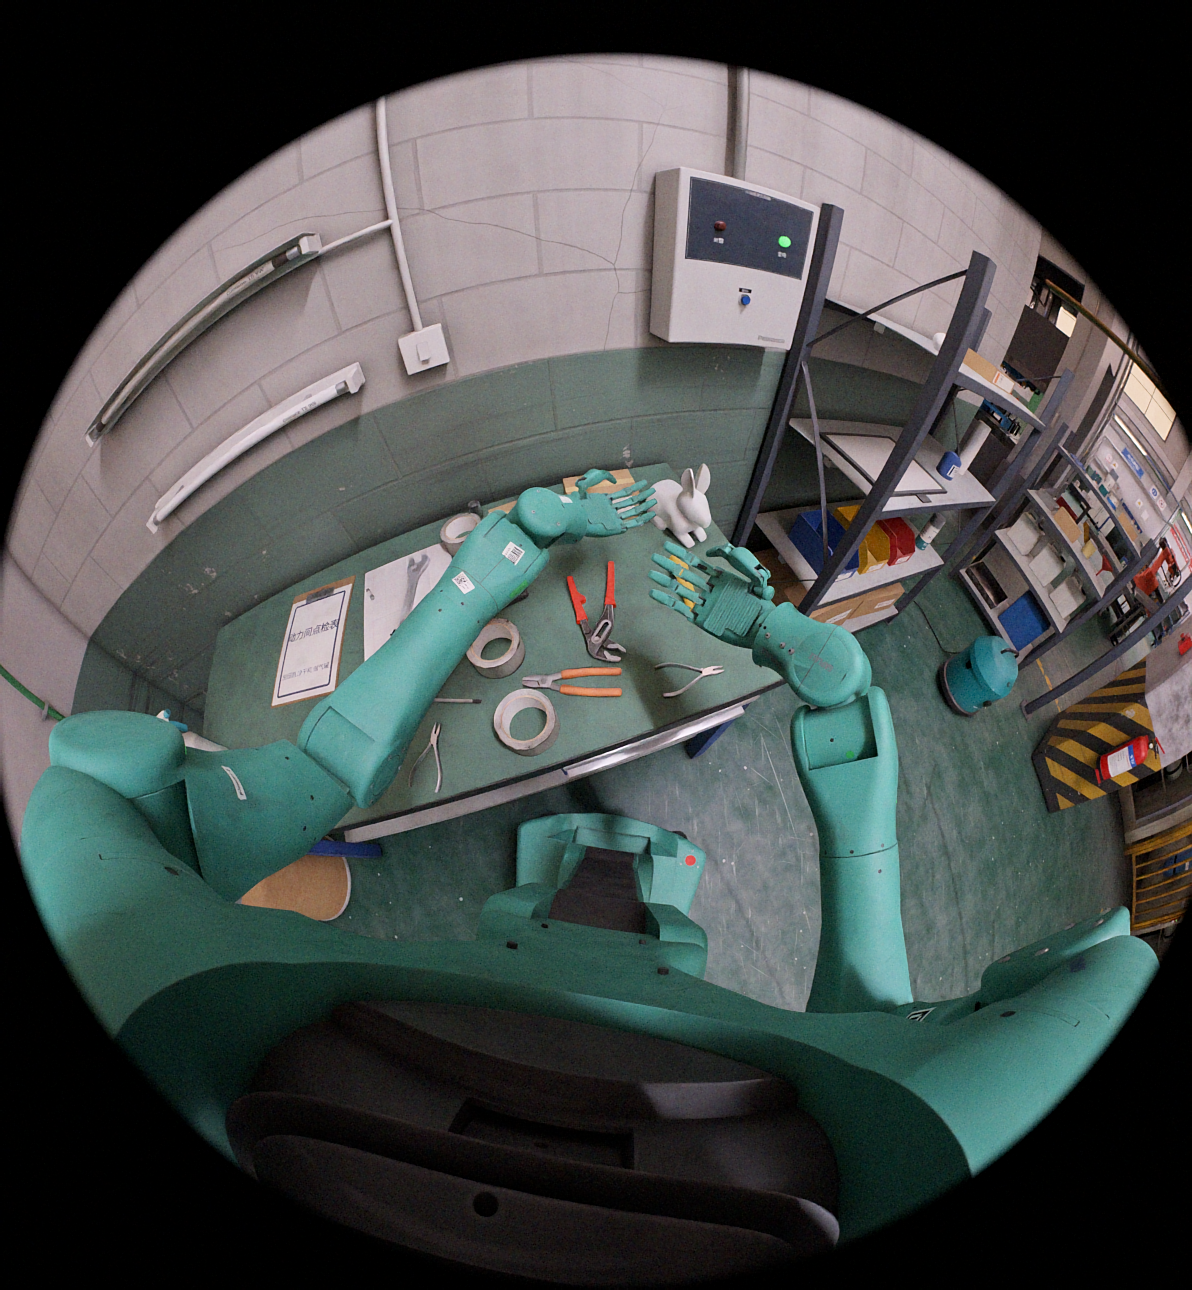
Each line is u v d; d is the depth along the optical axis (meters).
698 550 0.820
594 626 0.732
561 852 0.975
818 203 0.270
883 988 0.194
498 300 0.466
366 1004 0.056
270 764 0.185
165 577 0.520
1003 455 2.158
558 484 0.928
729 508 1.266
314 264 0.221
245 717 0.640
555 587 0.774
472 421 0.699
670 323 0.538
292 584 0.830
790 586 1.367
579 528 0.525
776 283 0.456
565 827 1.046
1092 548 0.815
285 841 0.170
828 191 0.224
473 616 0.399
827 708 0.323
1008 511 1.271
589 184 0.263
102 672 0.435
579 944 0.196
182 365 0.190
